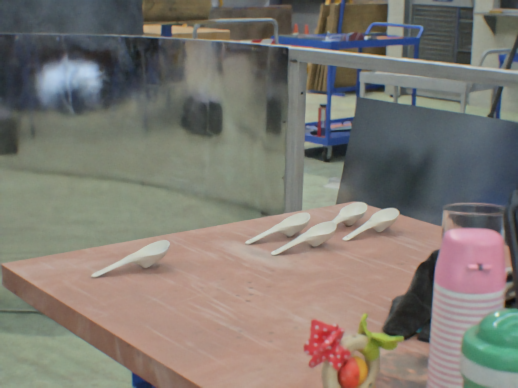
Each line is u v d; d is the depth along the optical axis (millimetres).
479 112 9178
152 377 1107
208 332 1180
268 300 1299
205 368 1074
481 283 915
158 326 1196
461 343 848
